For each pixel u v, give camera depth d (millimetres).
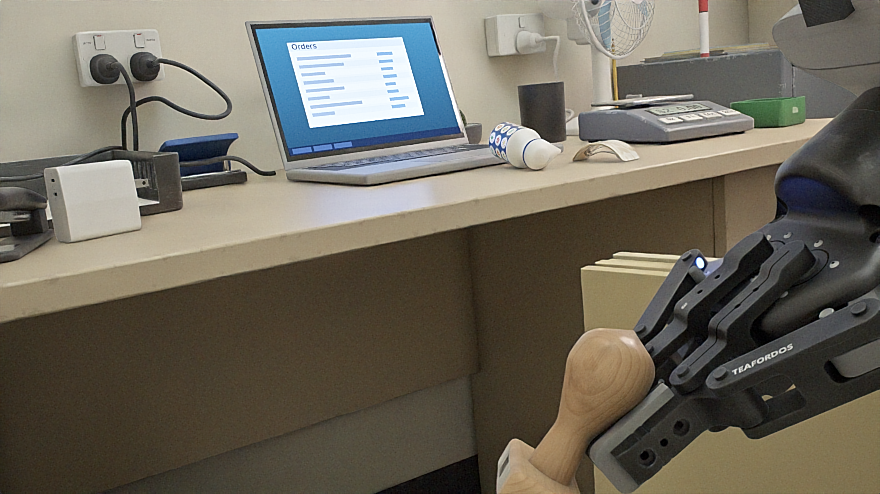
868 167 283
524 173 972
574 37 1562
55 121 1209
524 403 1504
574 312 1338
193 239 708
